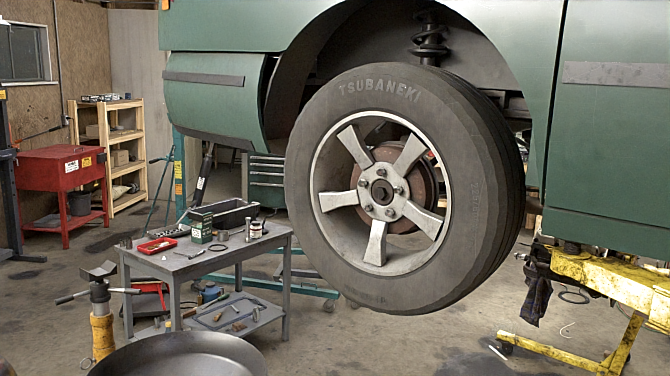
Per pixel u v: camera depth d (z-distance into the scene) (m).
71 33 5.706
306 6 1.331
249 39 1.487
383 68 1.244
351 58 1.629
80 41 5.875
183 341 1.348
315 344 3.461
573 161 1.000
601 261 1.132
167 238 2.977
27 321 3.610
